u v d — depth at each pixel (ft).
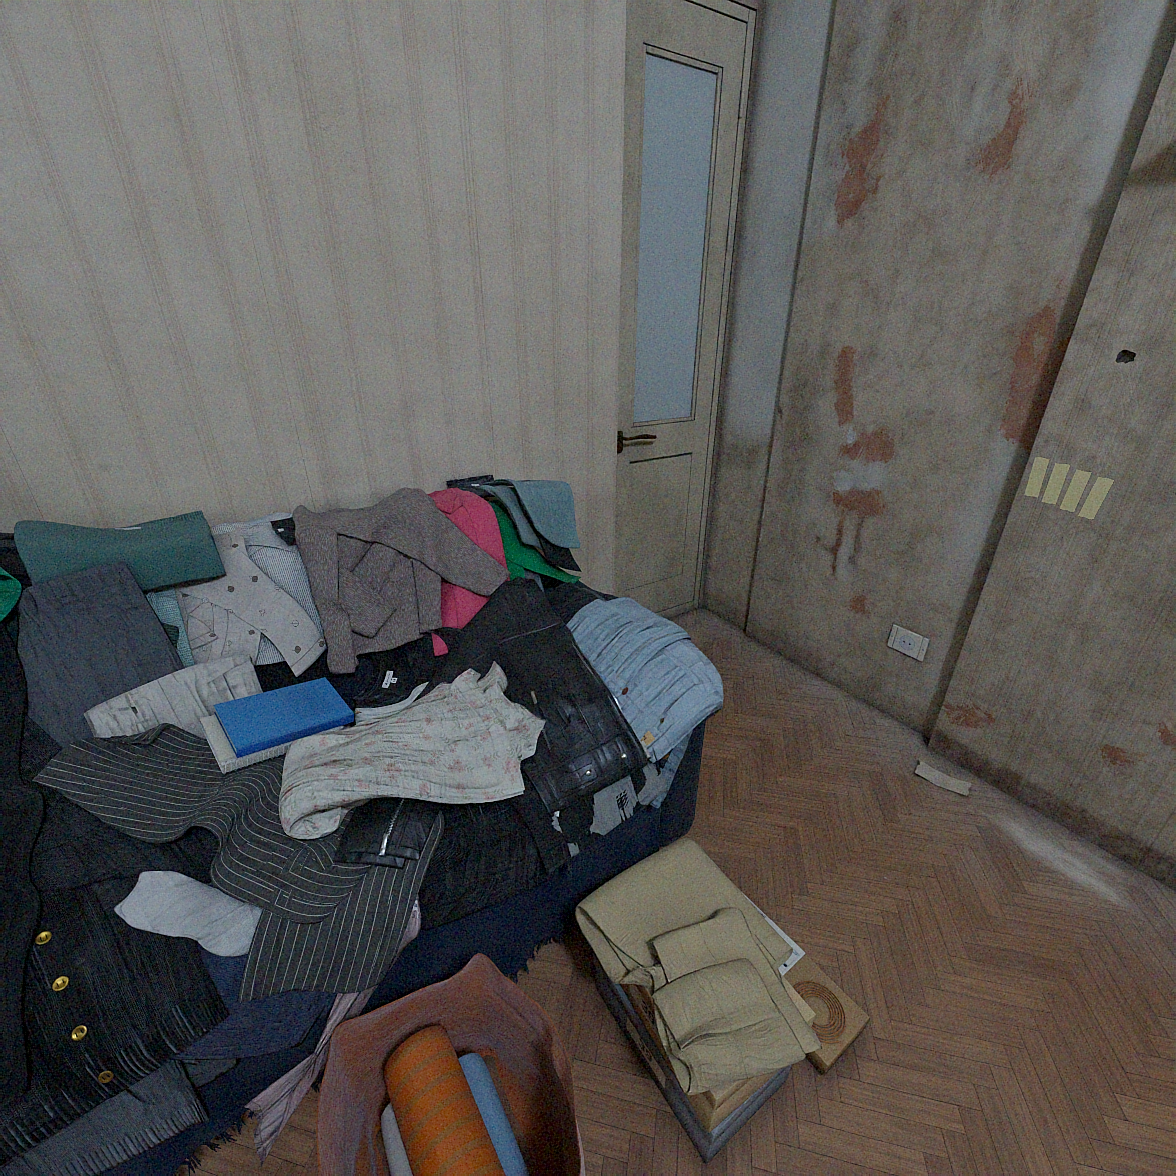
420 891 2.859
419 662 4.282
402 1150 2.592
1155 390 3.793
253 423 4.332
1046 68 3.990
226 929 2.555
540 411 5.616
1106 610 4.303
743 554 7.781
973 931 4.077
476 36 4.186
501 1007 3.034
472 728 3.329
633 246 5.927
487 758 3.264
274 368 4.273
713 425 7.505
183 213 3.685
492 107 4.412
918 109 4.703
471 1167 2.281
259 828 2.958
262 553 3.935
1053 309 4.274
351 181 4.103
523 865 3.223
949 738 5.614
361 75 3.912
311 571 3.947
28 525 3.298
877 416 5.623
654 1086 3.254
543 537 4.865
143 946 2.438
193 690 3.503
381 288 4.461
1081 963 3.869
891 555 5.850
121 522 4.116
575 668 3.826
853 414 5.832
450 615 4.310
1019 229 4.331
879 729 6.123
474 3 4.106
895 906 4.255
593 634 4.013
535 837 3.175
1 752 2.796
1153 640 4.111
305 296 4.211
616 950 3.172
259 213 3.891
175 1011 2.352
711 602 8.596
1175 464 3.797
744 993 2.858
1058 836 4.830
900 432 5.468
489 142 4.491
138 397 3.906
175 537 3.659
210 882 2.788
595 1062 3.362
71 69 3.212
